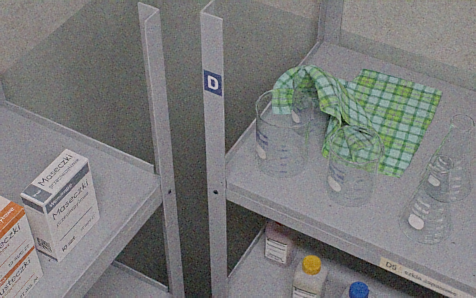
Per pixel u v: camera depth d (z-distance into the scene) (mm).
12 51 1464
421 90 1459
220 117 1179
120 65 1823
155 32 1076
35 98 1580
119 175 1320
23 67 1510
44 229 1141
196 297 2592
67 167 1143
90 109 1778
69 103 1694
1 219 1045
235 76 1799
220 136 1208
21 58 1495
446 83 1479
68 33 1598
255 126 1392
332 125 1335
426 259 1194
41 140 1380
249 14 1652
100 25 1690
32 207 1115
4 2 1396
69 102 1693
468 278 1169
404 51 1505
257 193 1264
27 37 1488
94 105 1787
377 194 1287
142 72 1926
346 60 1529
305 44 1625
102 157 1350
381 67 1513
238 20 1680
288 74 1396
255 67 1746
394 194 1286
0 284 1080
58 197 1122
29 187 1116
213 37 1075
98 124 1832
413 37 1473
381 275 1606
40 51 1539
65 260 1198
